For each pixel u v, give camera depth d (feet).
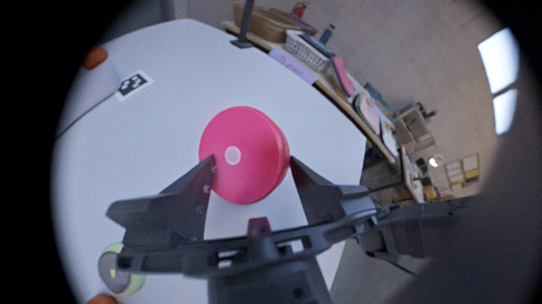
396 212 0.437
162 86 0.417
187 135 0.494
